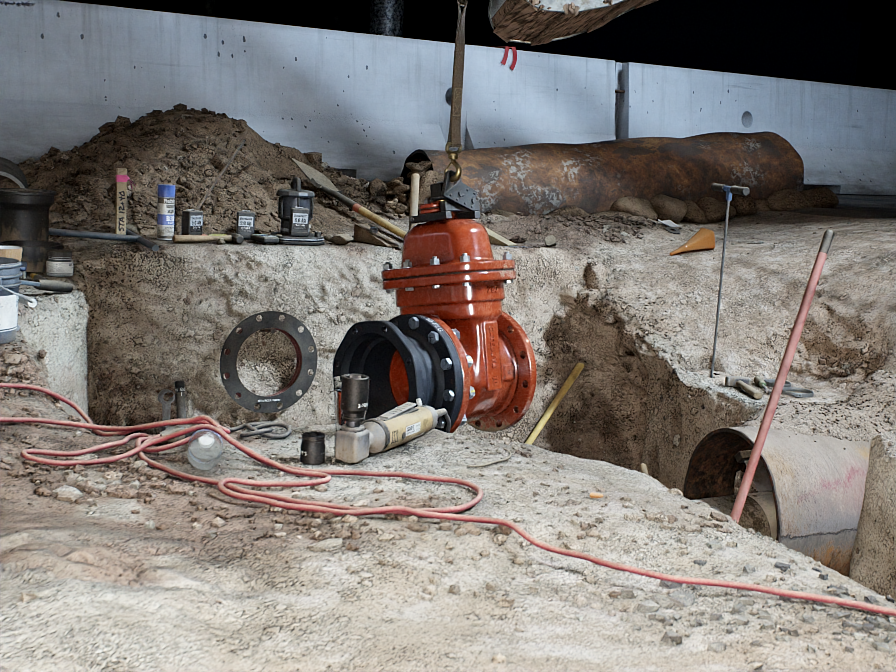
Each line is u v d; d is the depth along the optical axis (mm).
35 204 4468
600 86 8250
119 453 2478
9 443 2471
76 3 6182
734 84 8967
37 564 1745
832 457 4494
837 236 5996
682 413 5195
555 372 5805
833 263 5635
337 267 5206
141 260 4859
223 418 5028
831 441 4565
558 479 2460
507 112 7809
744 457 4820
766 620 1803
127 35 6345
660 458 5331
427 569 1943
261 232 5590
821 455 4480
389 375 4054
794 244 5995
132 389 4850
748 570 1990
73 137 6118
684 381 5189
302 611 1728
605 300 5592
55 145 6045
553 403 5739
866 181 9660
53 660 1446
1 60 5989
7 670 1413
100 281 4779
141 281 4859
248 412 5059
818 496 4375
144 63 6407
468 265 3852
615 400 5817
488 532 2094
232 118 6422
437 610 1796
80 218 5406
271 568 1917
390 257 5334
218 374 5041
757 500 4568
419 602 1815
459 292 3900
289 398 5068
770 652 1680
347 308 5226
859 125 9782
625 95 8434
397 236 5836
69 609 1574
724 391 5043
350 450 2516
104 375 4808
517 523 2137
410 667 1534
